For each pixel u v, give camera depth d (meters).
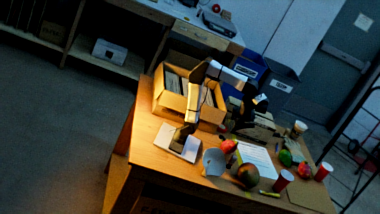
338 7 4.168
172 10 3.406
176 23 3.317
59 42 3.461
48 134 2.758
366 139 4.846
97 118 3.191
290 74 4.503
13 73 3.146
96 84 3.609
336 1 4.130
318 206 2.041
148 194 2.326
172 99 2.022
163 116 2.085
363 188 3.363
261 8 4.132
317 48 4.700
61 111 3.045
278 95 4.264
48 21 3.342
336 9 4.180
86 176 2.600
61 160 2.610
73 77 3.526
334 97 5.092
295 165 2.315
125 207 1.861
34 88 3.119
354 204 3.930
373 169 4.908
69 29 3.406
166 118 2.094
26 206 2.161
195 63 3.807
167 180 1.784
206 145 2.059
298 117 5.176
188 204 2.420
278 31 4.283
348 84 5.000
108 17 3.836
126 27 3.894
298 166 2.322
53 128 2.837
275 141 2.456
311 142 4.719
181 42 3.978
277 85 4.192
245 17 4.175
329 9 4.176
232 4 4.090
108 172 2.460
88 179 2.586
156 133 1.943
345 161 4.721
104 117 3.247
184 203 2.410
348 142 5.170
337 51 4.657
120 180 2.431
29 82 3.152
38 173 2.415
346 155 4.574
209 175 1.854
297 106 5.125
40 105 2.980
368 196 4.225
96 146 2.902
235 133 2.289
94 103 3.346
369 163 5.008
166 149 1.851
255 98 1.732
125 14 4.069
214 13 3.976
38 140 2.658
